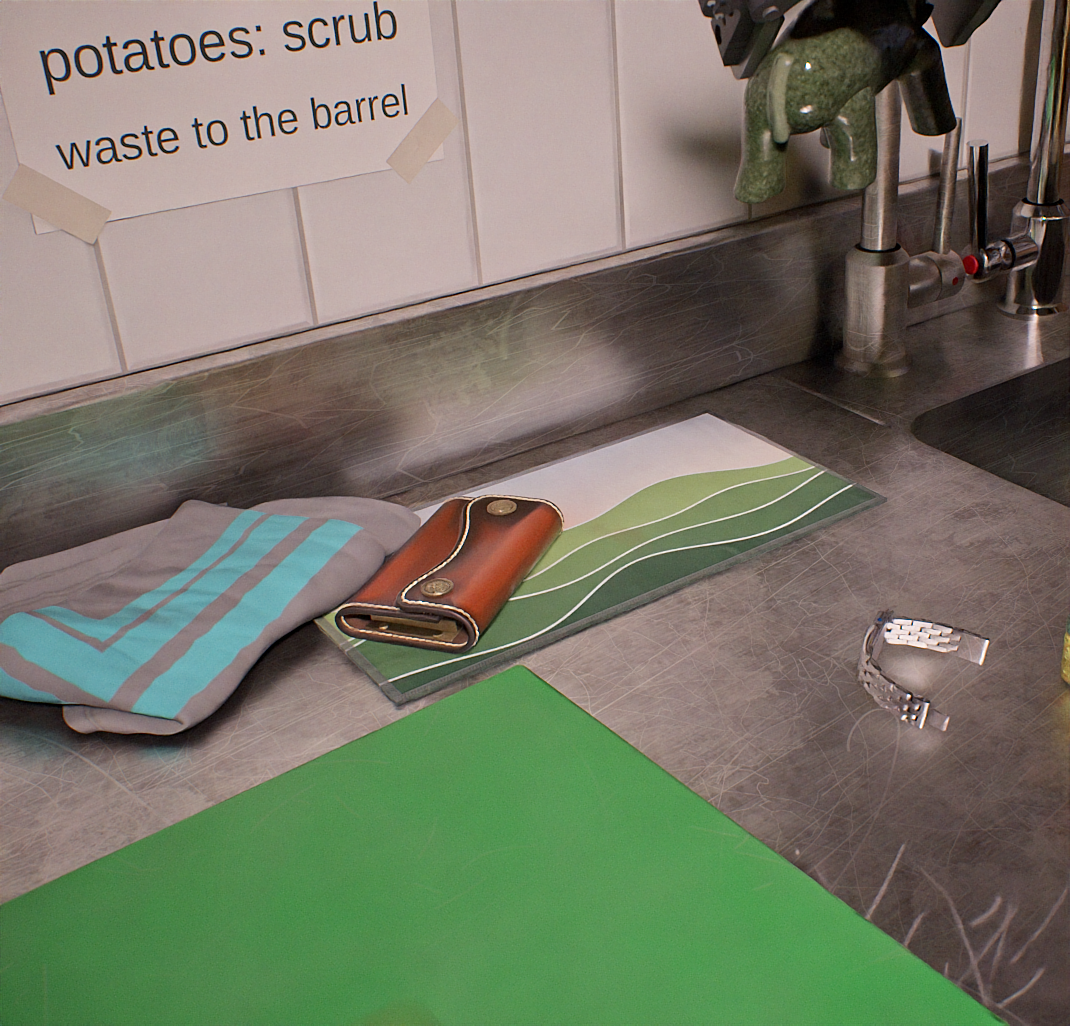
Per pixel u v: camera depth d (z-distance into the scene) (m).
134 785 0.545
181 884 0.474
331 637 0.635
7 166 0.605
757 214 0.886
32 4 0.588
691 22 0.802
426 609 0.611
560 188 0.787
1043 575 0.673
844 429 0.832
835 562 0.689
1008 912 0.473
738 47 0.446
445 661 0.614
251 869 0.480
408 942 0.448
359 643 0.629
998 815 0.517
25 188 0.611
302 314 0.716
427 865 0.480
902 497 0.751
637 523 0.726
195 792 0.540
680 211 0.846
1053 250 0.975
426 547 0.670
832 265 0.916
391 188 0.722
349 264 0.722
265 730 0.575
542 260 0.796
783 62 0.437
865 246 0.883
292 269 0.704
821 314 0.926
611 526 0.724
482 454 0.793
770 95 0.442
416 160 0.723
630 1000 0.424
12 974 0.439
